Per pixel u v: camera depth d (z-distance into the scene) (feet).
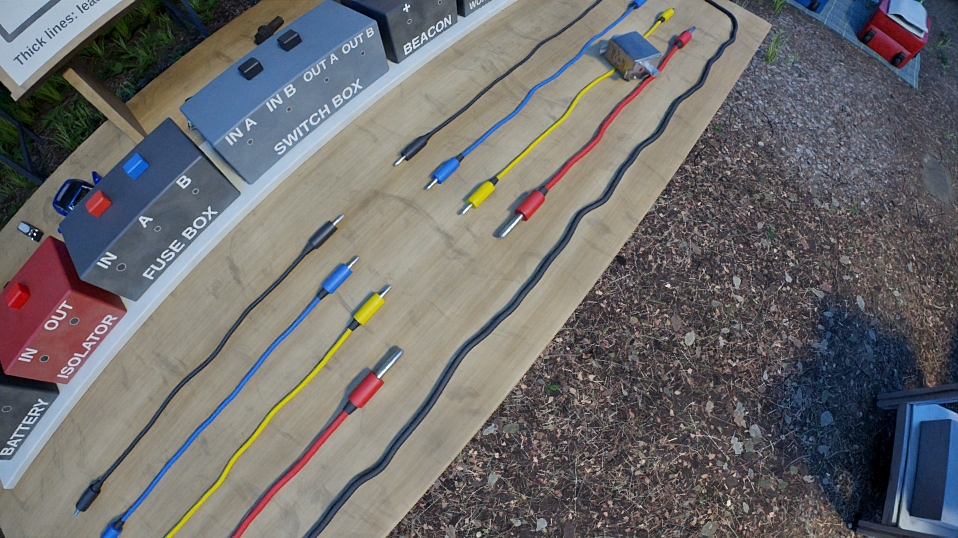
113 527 0.791
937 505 2.098
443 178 1.208
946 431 2.310
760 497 2.914
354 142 1.305
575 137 1.301
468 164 1.259
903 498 2.378
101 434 0.920
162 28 5.410
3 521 0.776
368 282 1.108
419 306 1.081
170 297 1.093
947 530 2.203
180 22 5.611
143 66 5.215
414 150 1.247
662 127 1.298
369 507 0.881
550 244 1.148
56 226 1.212
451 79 1.414
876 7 5.233
